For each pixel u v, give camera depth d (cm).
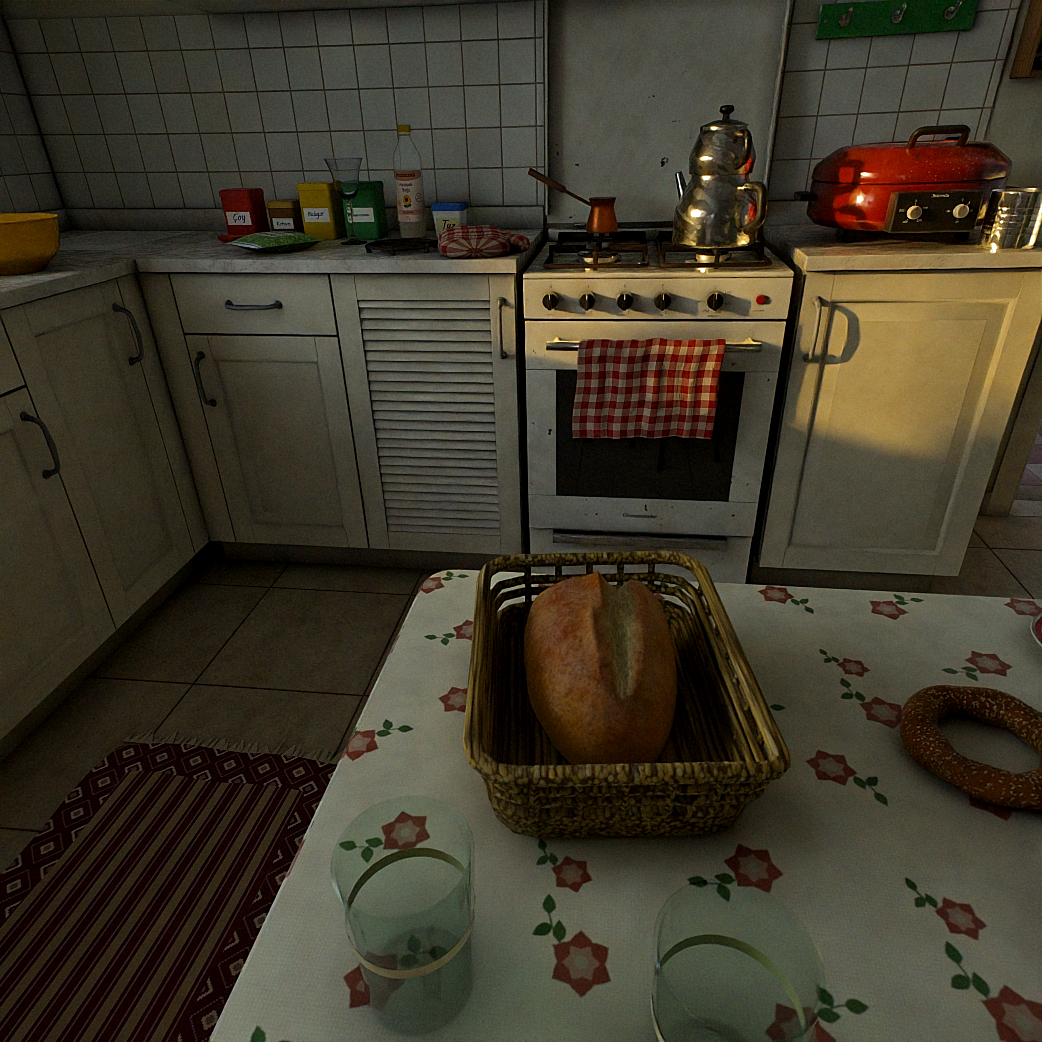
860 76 188.7
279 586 213.1
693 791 43.3
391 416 189.7
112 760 153.2
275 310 179.8
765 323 164.2
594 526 194.8
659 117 195.8
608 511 192.1
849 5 181.0
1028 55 177.4
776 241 188.5
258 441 198.2
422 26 196.0
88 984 113.4
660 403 169.0
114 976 114.3
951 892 43.1
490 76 199.2
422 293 173.0
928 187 155.8
